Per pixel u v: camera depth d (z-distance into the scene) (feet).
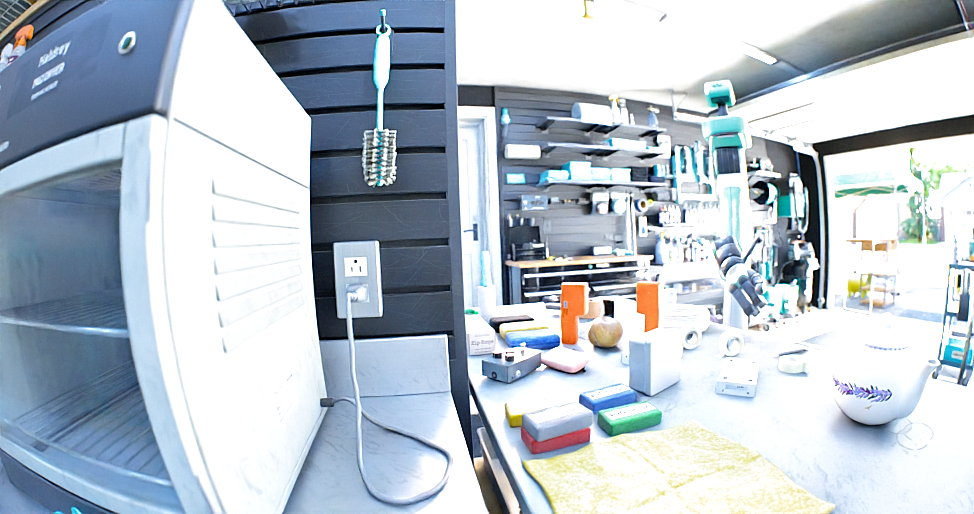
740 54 7.088
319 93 1.803
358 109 1.896
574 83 10.122
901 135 7.453
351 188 1.862
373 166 1.675
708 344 2.534
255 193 0.954
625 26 6.706
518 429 1.615
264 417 0.873
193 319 0.593
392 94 1.887
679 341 1.952
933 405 0.733
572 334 2.916
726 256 2.726
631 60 8.355
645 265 9.745
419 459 1.270
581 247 10.908
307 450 1.185
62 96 0.373
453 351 1.996
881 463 0.662
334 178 1.841
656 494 0.998
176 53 0.475
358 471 1.161
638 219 11.298
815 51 5.858
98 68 0.399
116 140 0.429
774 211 11.485
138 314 0.453
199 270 0.635
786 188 12.036
